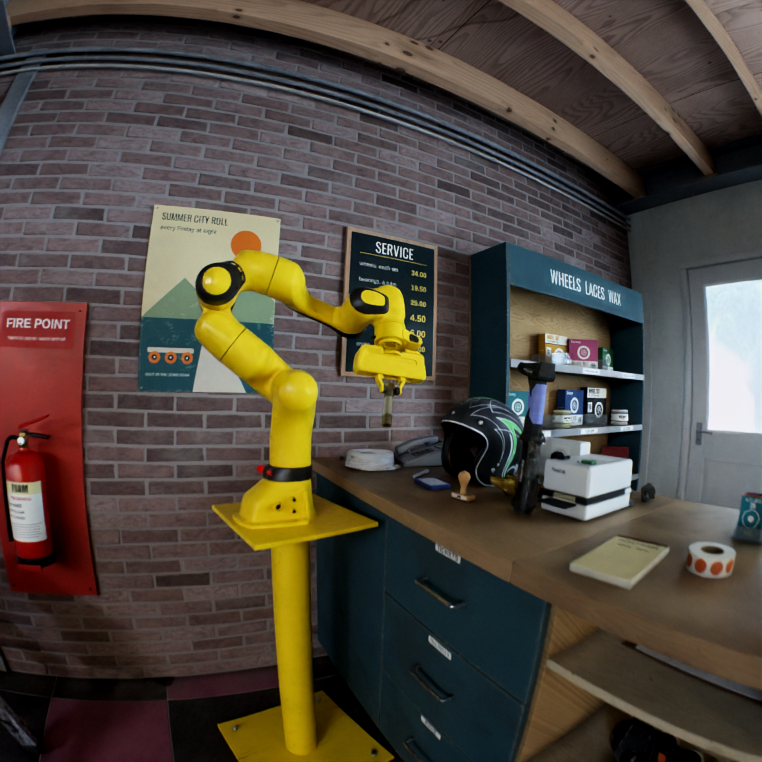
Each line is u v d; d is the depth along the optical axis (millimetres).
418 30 1432
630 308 2221
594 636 616
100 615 1184
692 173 2075
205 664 1367
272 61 1454
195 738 983
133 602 1253
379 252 1698
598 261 2500
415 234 1808
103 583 1201
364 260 1666
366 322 1112
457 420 1172
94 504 1204
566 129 1988
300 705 990
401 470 1392
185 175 1331
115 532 1236
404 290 1757
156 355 1311
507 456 1144
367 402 1704
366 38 1379
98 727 877
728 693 356
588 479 788
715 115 1522
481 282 1859
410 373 1087
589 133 2077
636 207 2546
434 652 827
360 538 1205
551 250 2255
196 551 1376
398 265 1742
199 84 1318
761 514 546
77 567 1144
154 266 1295
